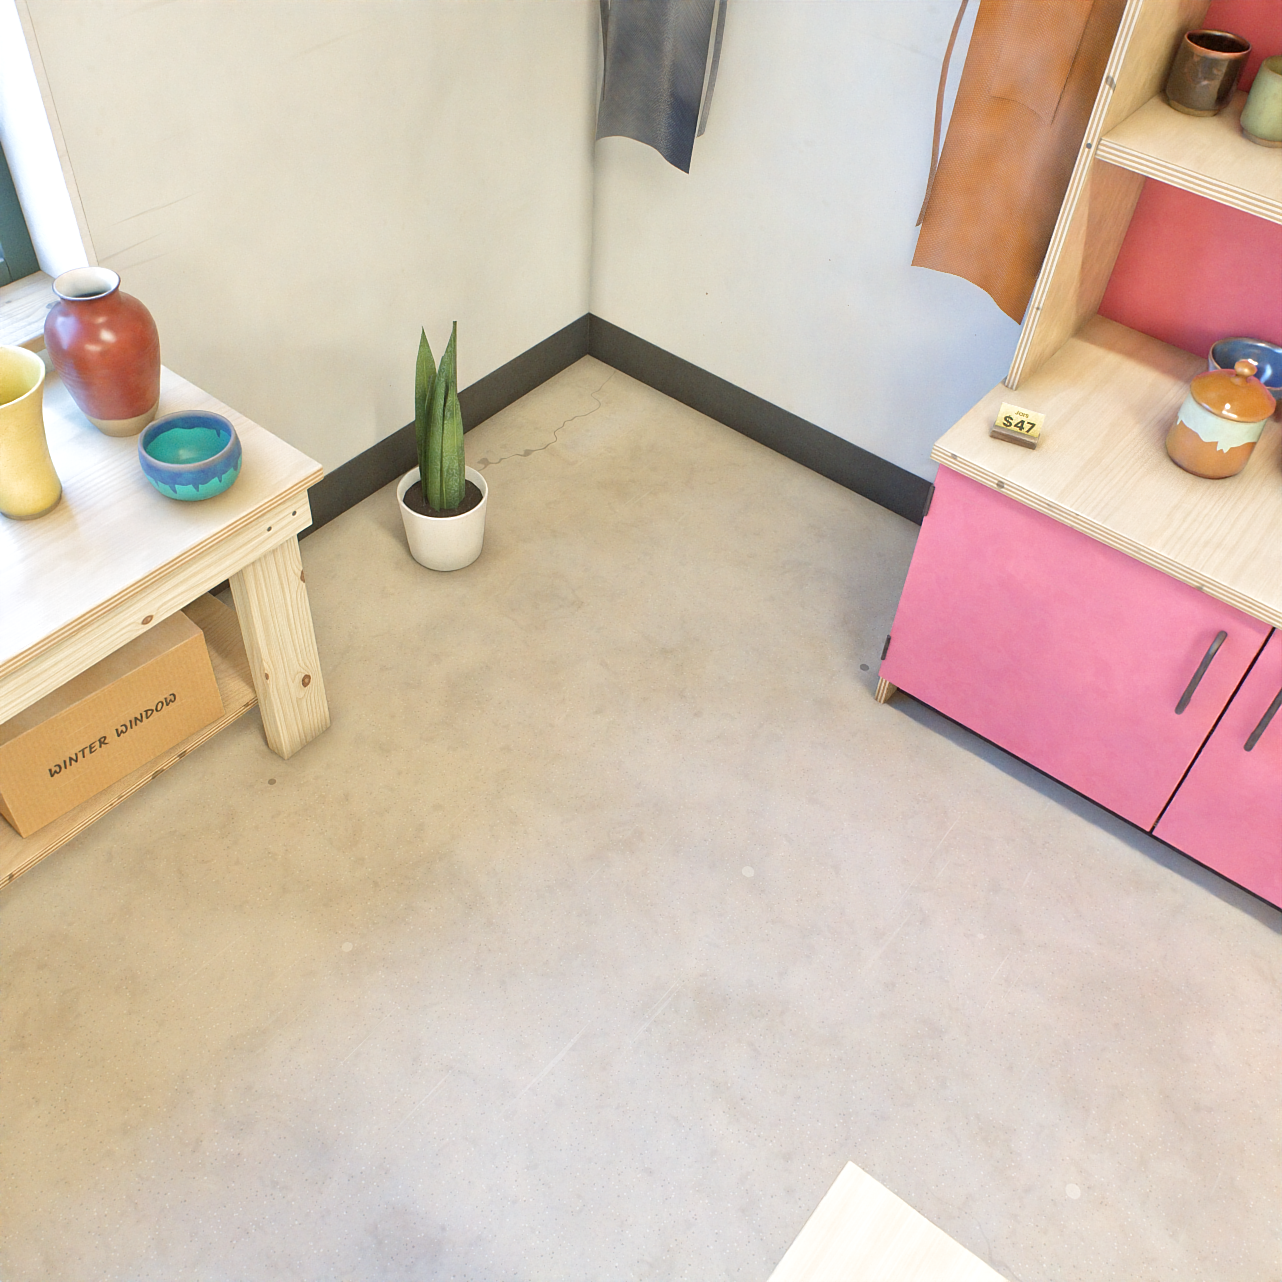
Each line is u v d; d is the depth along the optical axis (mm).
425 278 2137
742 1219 1471
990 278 1897
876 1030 1643
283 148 1771
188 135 1641
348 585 2141
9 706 1356
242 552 1529
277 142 1758
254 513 1494
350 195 1913
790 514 2336
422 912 1721
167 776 1850
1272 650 1510
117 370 1467
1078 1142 1557
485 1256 1426
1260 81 1456
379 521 2256
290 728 1851
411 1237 1435
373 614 2098
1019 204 1801
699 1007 1650
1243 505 1594
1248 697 1567
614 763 1916
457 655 2047
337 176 1874
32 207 1627
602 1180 1491
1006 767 1956
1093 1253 1468
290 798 1837
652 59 2072
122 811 1804
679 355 2485
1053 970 1719
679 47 2011
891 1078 1599
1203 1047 1654
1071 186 1531
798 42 1956
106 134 1550
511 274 2317
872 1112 1568
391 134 1918
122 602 1396
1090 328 1857
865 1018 1654
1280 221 1409
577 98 2222
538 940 1703
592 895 1756
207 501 1490
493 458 2396
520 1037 1607
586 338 2615
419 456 2086
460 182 2090
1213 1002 1700
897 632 1890
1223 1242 1486
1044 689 1770
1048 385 1750
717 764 1926
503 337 2391
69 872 1731
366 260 2006
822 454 2390
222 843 1777
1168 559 1519
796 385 2339
